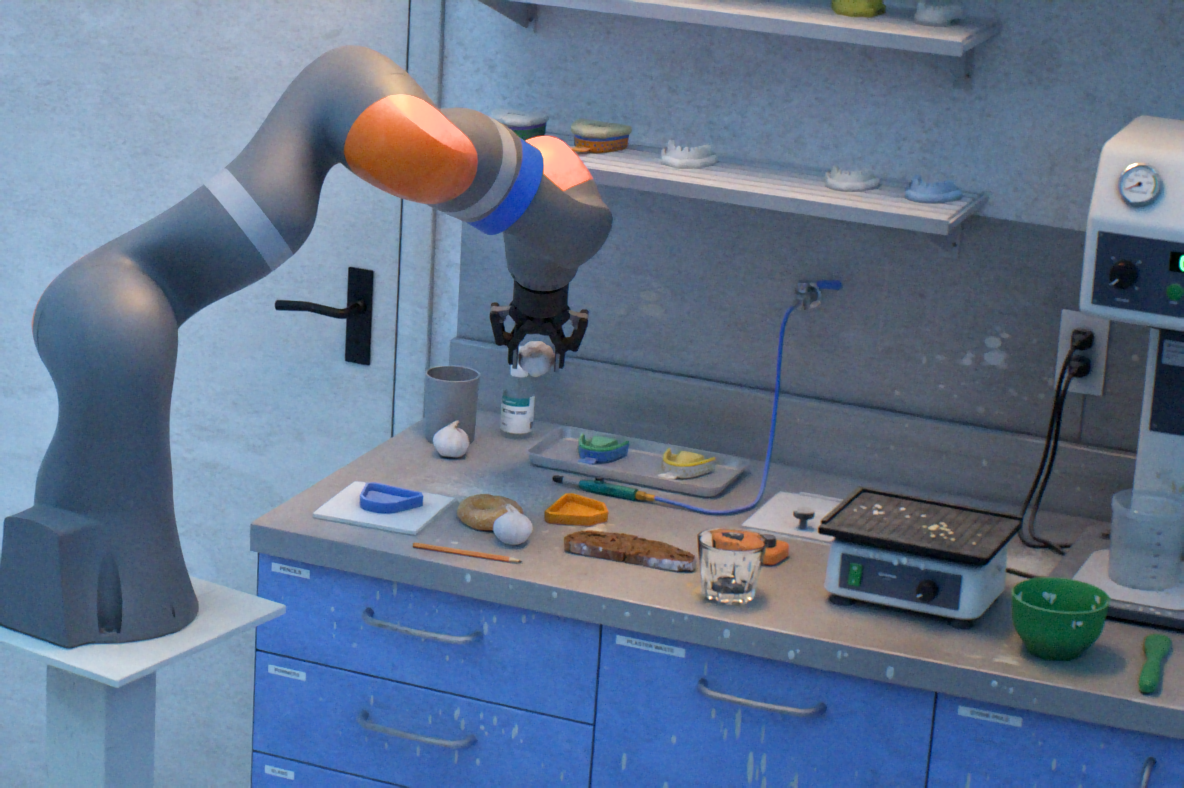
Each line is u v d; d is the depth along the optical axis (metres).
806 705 3.837
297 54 4.732
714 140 4.424
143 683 3.909
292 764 4.232
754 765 3.889
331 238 4.765
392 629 4.068
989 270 4.253
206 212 3.769
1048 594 3.788
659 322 4.516
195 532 4.993
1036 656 3.731
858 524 3.884
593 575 3.991
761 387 4.457
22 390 5.105
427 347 4.705
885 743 3.794
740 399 4.453
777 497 4.282
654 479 4.322
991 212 4.240
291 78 4.745
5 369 5.113
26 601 3.788
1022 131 4.196
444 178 3.788
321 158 3.830
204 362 4.921
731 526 4.181
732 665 3.877
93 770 3.888
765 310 4.431
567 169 4.076
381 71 3.795
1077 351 4.206
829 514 3.904
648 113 4.466
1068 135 4.164
